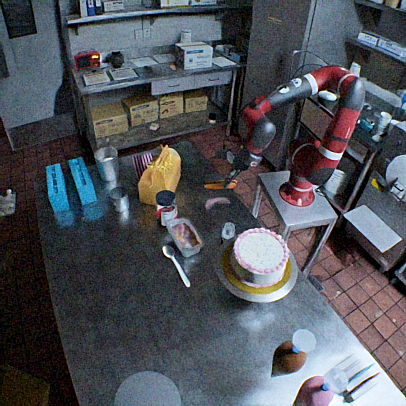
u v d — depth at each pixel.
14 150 3.205
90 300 1.035
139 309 1.028
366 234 1.960
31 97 2.941
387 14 2.083
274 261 0.978
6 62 2.569
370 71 2.442
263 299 0.960
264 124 1.088
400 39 2.072
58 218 1.315
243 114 1.177
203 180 1.567
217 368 0.891
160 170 1.346
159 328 0.981
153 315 1.015
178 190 1.500
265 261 0.976
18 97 2.861
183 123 3.312
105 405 0.776
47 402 1.295
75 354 0.883
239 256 0.972
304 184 1.551
